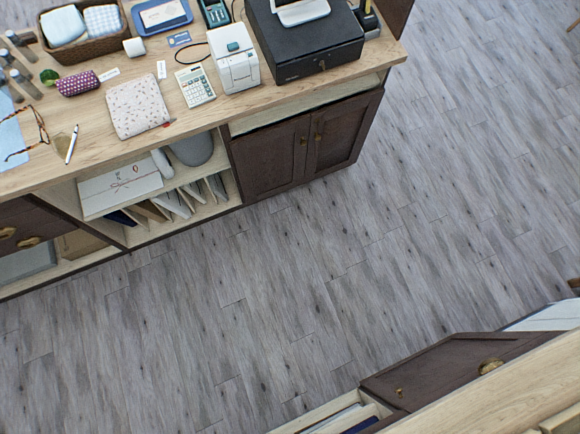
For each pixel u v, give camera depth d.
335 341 1.742
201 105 1.088
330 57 1.085
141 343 1.707
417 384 1.190
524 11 2.484
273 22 1.074
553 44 2.397
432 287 1.844
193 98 1.082
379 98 1.422
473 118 2.187
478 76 2.292
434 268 1.876
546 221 1.985
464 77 2.285
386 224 1.945
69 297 1.762
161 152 1.323
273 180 1.734
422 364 1.422
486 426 0.835
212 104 1.090
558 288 1.866
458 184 2.038
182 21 1.186
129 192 1.412
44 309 1.741
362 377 1.694
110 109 1.041
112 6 1.134
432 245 1.916
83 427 1.588
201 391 1.650
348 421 1.275
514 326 1.636
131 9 1.181
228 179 1.889
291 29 1.068
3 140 1.024
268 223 1.922
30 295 1.759
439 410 0.842
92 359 1.676
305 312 1.781
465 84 2.268
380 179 2.030
